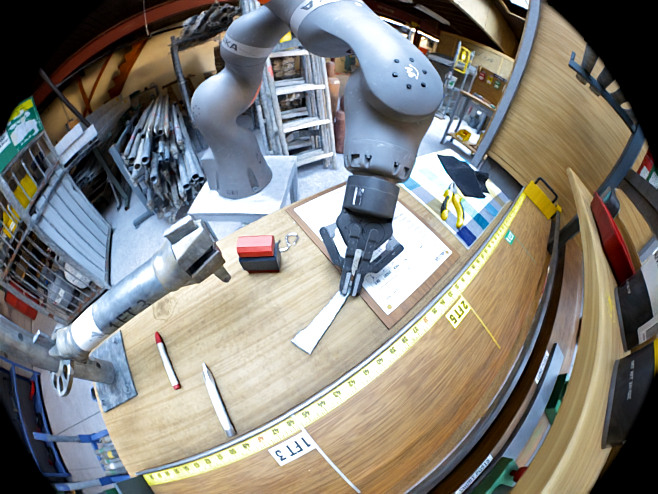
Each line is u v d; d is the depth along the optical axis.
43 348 0.076
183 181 0.999
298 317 0.321
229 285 0.340
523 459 0.129
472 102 1.546
